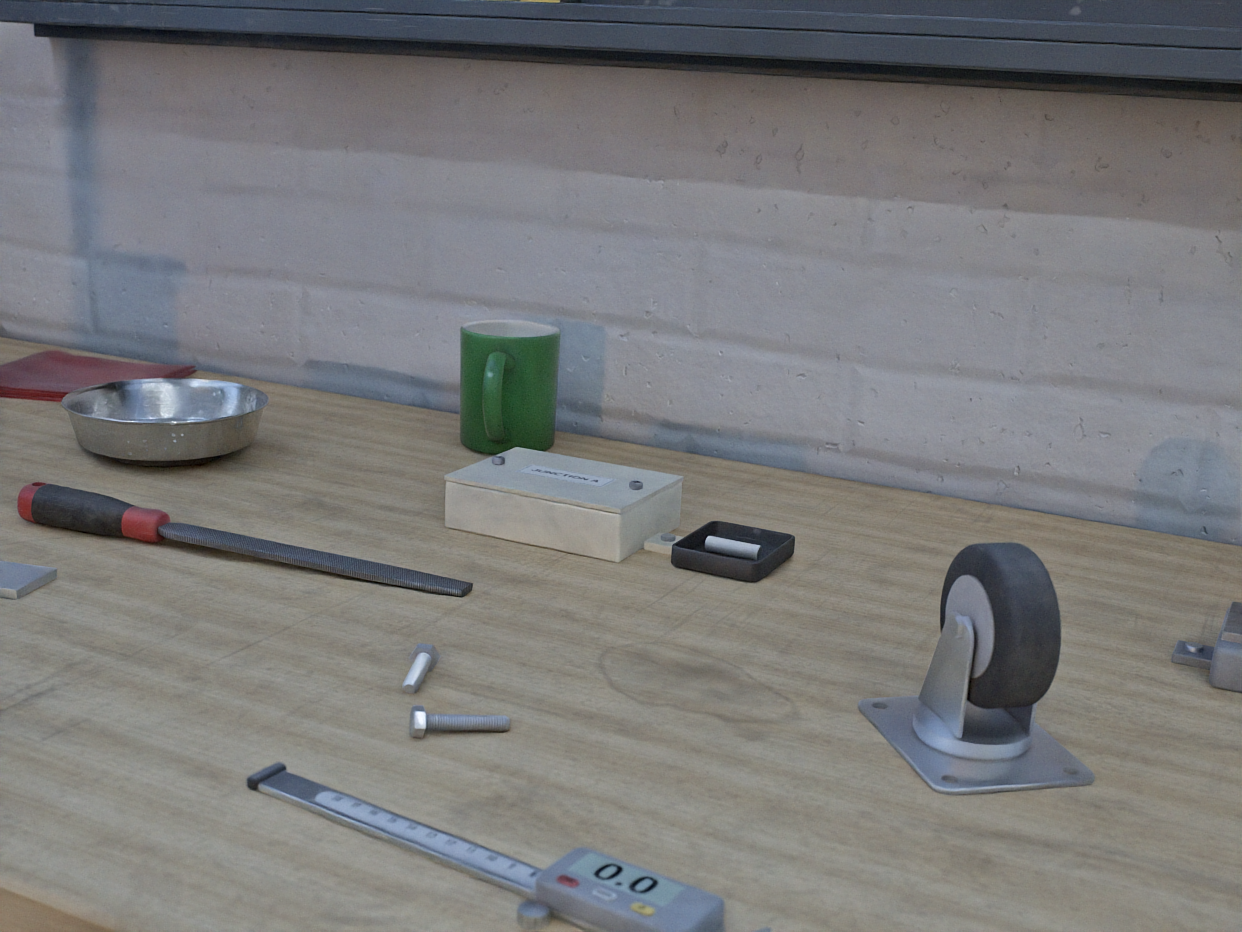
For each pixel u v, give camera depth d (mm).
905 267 1138
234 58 1370
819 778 679
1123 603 930
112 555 921
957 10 1065
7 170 1522
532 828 622
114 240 1479
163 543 948
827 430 1193
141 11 1226
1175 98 1016
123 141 1448
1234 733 749
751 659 812
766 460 1222
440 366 1341
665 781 669
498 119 1264
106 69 1439
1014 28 931
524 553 965
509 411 1182
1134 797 676
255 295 1416
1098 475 1107
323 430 1247
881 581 948
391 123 1311
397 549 960
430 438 1239
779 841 622
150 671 756
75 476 1081
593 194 1240
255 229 1400
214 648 789
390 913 555
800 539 1024
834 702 762
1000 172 1093
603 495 972
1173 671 826
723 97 1174
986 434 1138
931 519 1086
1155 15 1009
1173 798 677
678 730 721
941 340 1138
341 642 806
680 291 1224
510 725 717
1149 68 902
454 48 1248
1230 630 808
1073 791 679
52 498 953
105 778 644
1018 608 659
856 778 681
